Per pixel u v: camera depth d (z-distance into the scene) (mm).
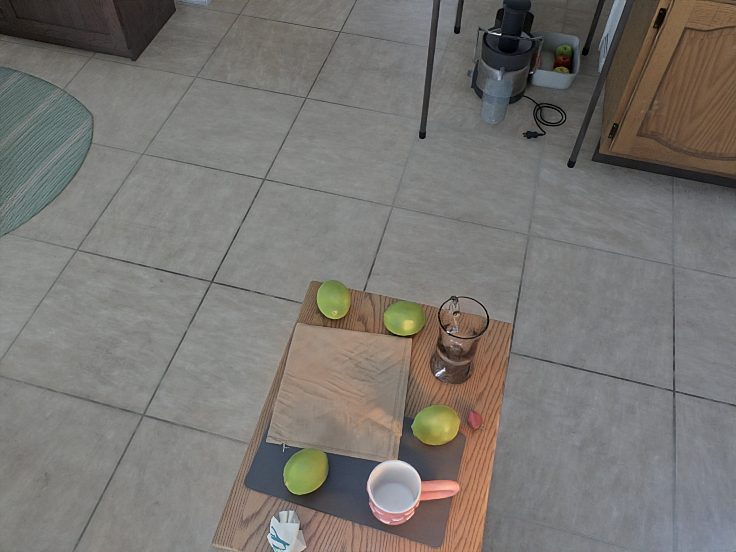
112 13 2452
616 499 1625
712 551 1556
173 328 1898
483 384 1068
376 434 1006
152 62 2636
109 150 2331
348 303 1108
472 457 995
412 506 873
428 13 2874
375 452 991
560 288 2005
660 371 1840
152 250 2066
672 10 1759
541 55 2699
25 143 2338
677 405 1779
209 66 2626
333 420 1018
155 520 1577
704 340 1903
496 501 1617
